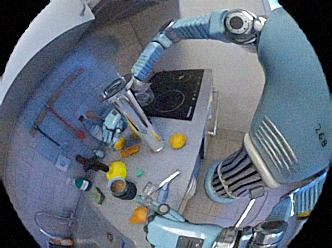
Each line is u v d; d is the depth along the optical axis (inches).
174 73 34.67
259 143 7.78
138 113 12.17
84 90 18.76
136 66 13.81
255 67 21.04
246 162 10.65
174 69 36.85
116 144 22.23
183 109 23.08
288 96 2.86
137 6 11.93
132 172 18.54
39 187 8.25
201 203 37.46
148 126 14.37
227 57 24.10
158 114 24.75
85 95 19.30
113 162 19.77
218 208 33.25
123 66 27.10
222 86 34.20
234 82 30.18
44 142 11.37
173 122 22.21
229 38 5.36
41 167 10.07
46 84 9.97
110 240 14.63
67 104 15.70
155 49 12.78
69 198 15.41
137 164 19.23
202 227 4.03
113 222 13.11
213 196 30.80
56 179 13.24
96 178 20.19
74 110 17.53
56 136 14.11
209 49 24.75
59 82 12.68
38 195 7.16
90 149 22.45
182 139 17.88
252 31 3.04
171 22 9.93
